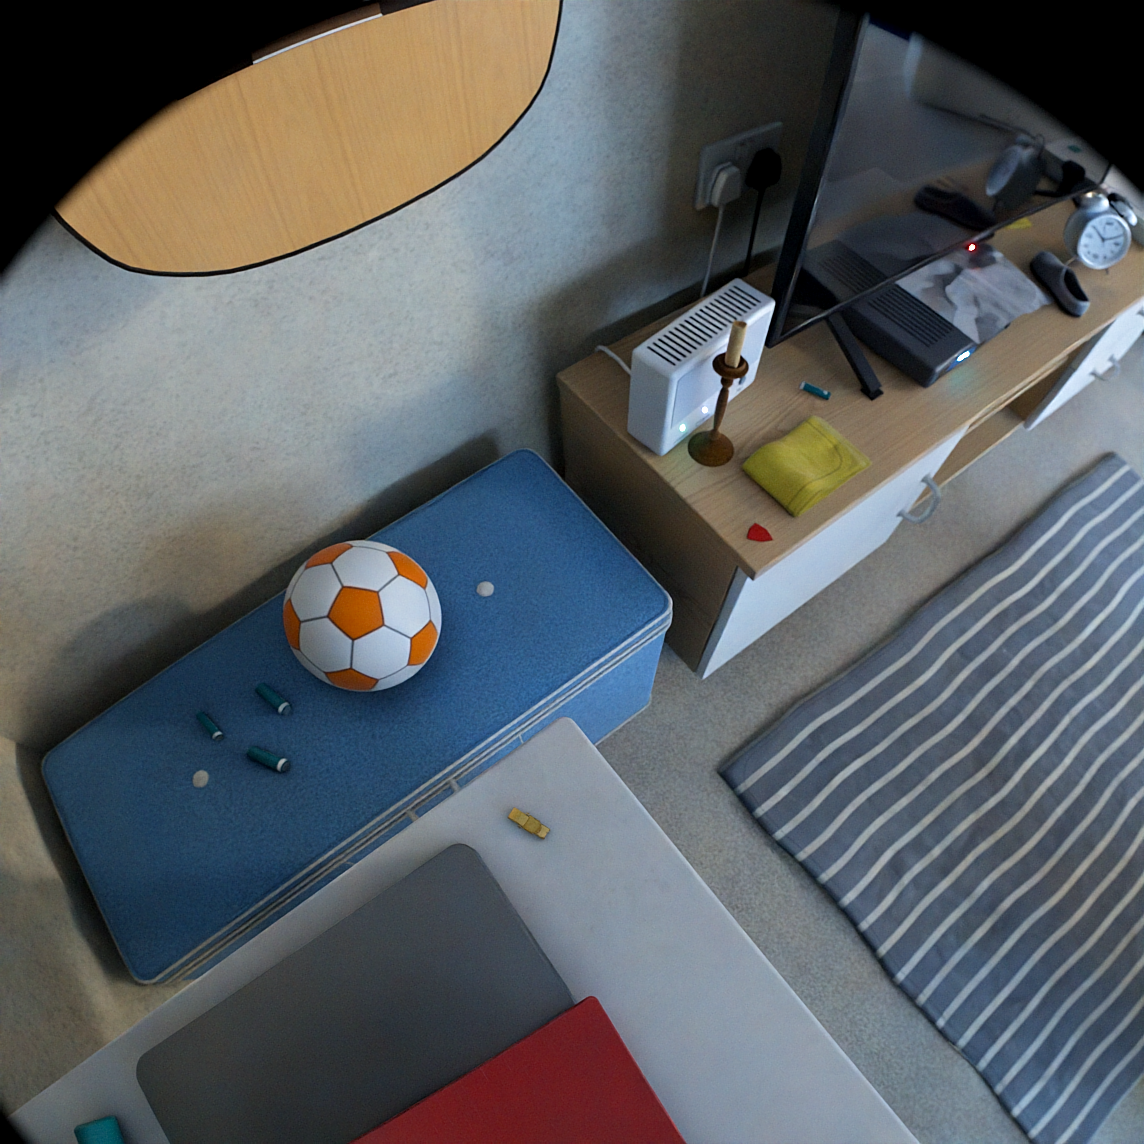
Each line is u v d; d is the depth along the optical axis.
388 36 0.323
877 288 0.827
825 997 1.000
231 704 0.732
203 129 0.305
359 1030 0.305
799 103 0.745
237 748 0.714
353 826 0.692
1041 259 0.936
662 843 0.358
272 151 0.343
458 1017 0.308
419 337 0.710
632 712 1.105
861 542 1.065
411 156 0.401
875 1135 0.306
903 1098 0.945
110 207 0.305
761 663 1.200
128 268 0.341
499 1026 0.307
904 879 1.059
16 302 0.405
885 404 0.835
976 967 1.009
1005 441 1.404
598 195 0.699
